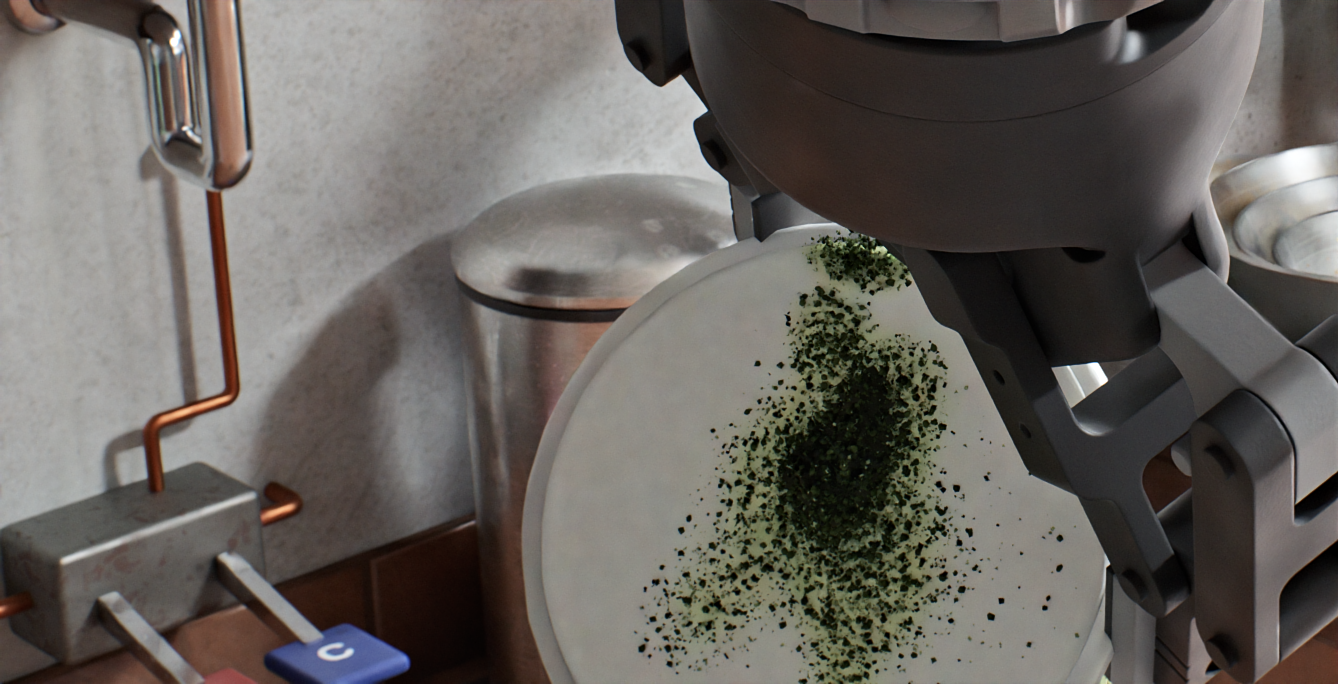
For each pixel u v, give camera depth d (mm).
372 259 2995
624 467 599
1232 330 512
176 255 2875
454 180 3032
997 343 530
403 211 3006
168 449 2906
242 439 2949
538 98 3071
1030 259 522
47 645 2798
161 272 2869
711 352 603
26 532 2803
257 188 2911
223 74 2579
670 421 600
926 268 529
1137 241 507
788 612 589
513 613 2943
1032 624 583
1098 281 511
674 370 603
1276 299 2939
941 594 586
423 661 3097
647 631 591
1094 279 511
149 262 2860
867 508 591
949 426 594
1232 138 3628
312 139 2935
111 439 2870
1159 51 476
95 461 2865
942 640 584
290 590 2996
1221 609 535
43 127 2777
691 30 503
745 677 587
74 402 2842
